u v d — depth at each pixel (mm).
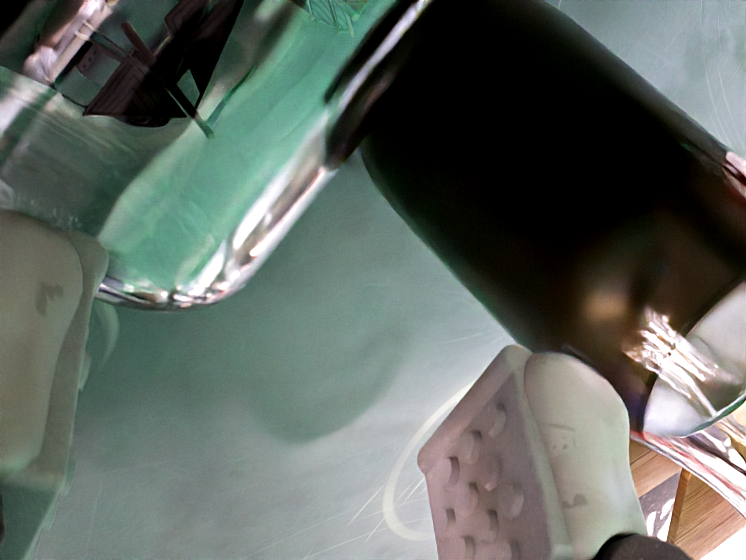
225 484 285
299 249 252
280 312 261
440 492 100
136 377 241
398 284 285
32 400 64
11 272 68
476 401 98
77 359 69
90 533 260
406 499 353
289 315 263
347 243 262
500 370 96
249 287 248
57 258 71
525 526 88
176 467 268
